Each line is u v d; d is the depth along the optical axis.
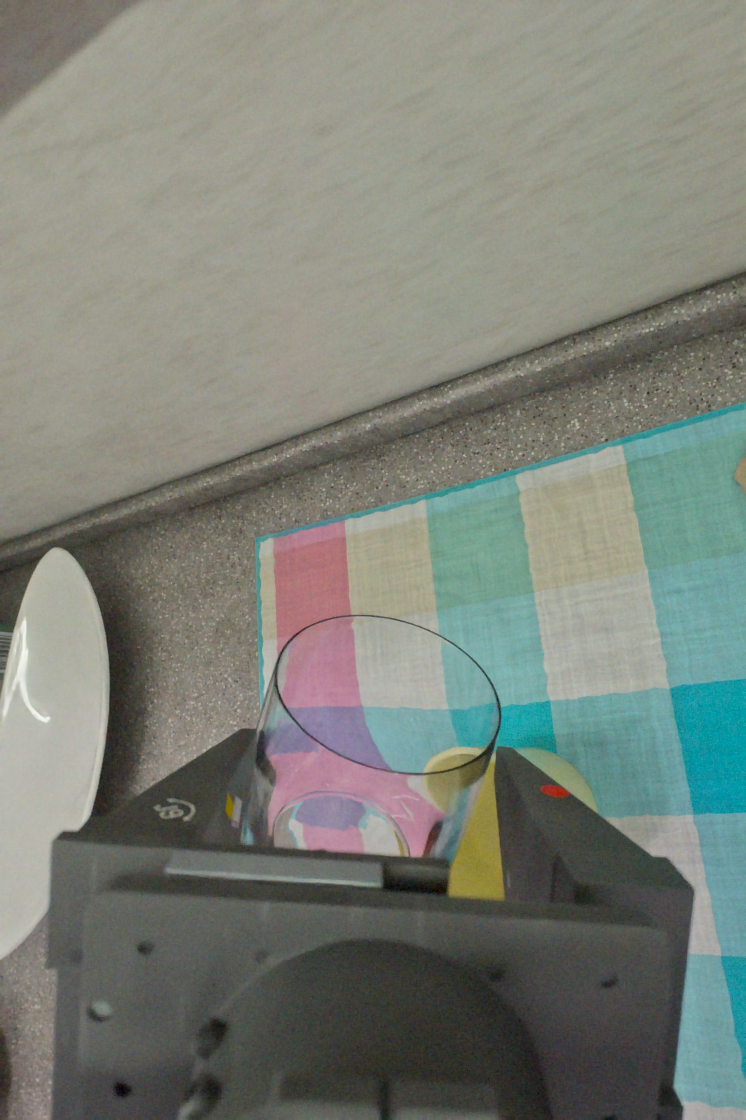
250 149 0.295
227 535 0.612
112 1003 0.121
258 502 0.601
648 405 0.444
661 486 0.429
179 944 0.120
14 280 0.359
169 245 0.344
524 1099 0.098
